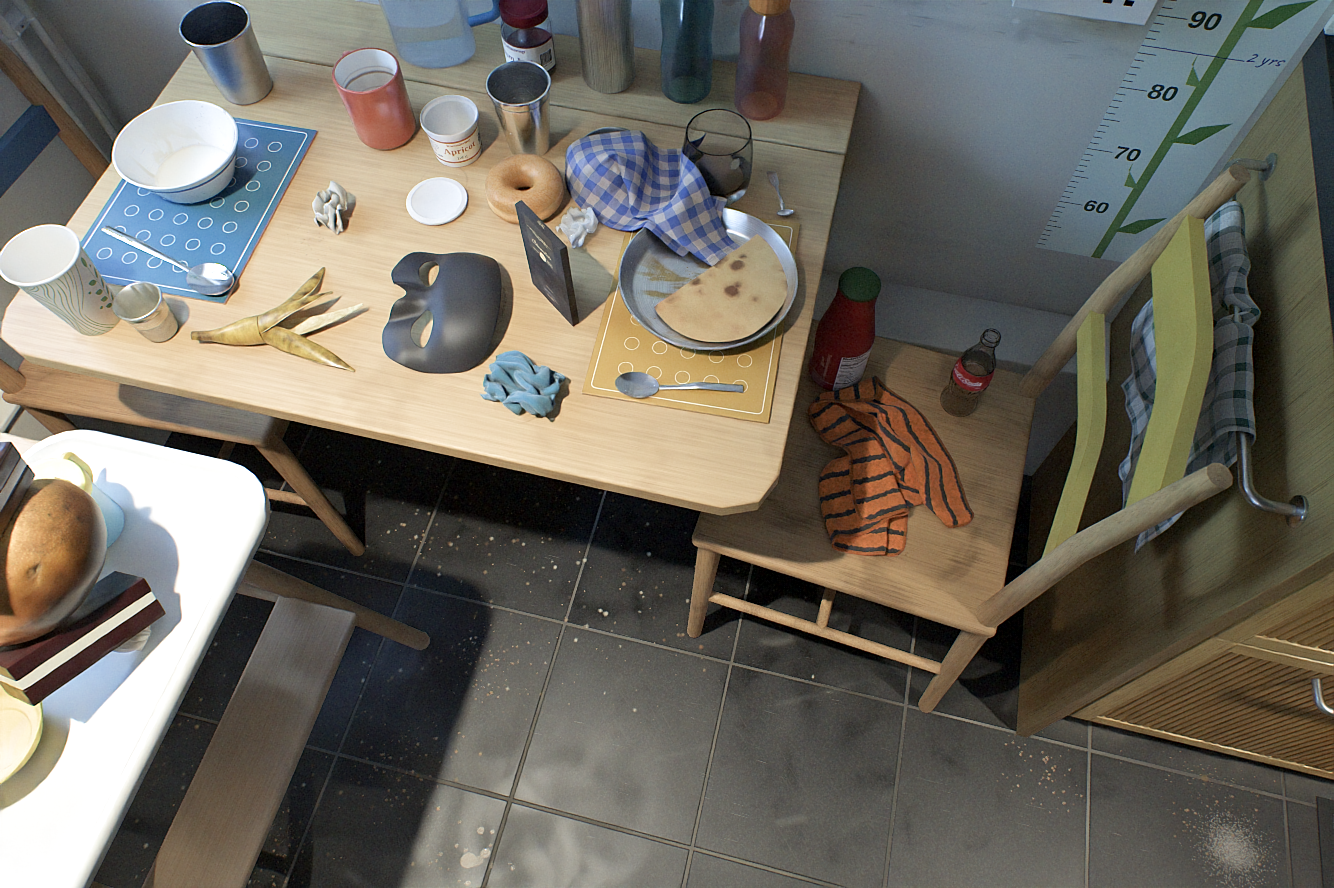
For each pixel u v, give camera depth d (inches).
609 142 43.90
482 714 61.63
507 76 43.69
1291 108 41.41
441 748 60.61
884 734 60.84
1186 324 36.99
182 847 45.30
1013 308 59.84
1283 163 41.02
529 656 63.47
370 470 70.40
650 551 67.09
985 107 47.65
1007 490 49.56
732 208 43.94
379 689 62.47
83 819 30.68
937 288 60.50
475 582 66.06
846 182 54.39
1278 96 42.92
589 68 46.60
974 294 60.14
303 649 49.93
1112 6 40.17
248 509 35.99
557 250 36.33
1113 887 56.48
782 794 59.11
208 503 36.13
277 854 57.64
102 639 31.19
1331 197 36.50
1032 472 69.25
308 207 44.16
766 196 44.28
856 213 56.37
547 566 66.60
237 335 39.55
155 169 44.40
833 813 58.55
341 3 51.19
